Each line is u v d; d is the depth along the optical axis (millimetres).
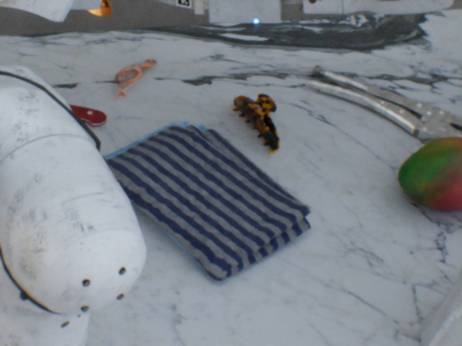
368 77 1771
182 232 1437
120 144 1588
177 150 1546
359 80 1763
